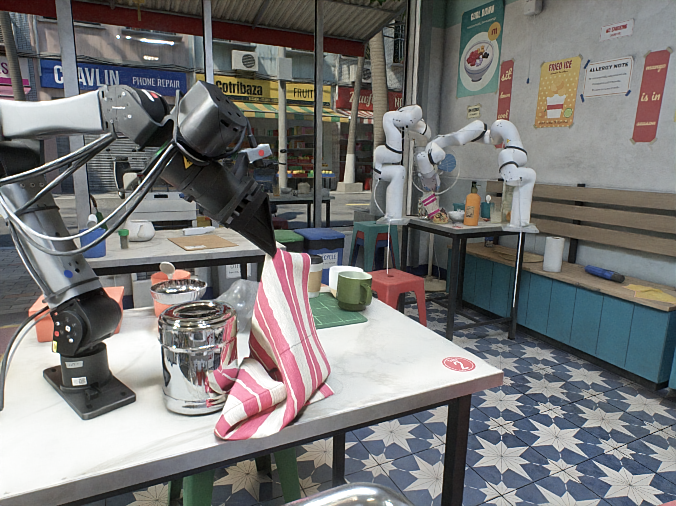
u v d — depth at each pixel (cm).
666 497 148.8
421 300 248.6
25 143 67.8
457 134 242.1
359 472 158.1
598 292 237.5
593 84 272.0
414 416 193.2
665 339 208.9
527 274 279.4
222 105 53.3
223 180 58.2
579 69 279.6
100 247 156.8
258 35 492.5
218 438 57.8
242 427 58.4
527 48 314.0
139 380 72.2
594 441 178.0
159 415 62.6
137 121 54.4
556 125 297.2
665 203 235.2
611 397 211.6
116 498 144.1
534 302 276.0
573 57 282.7
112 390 67.0
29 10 403.2
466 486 152.2
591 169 277.2
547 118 303.1
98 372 67.6
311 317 74.8
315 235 330.0
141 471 53.0
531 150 317.0
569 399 209.2
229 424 56.8
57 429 59.1
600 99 268.9
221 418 57.0
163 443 56.6
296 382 61.5
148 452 54.8
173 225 289.6
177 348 60.0
